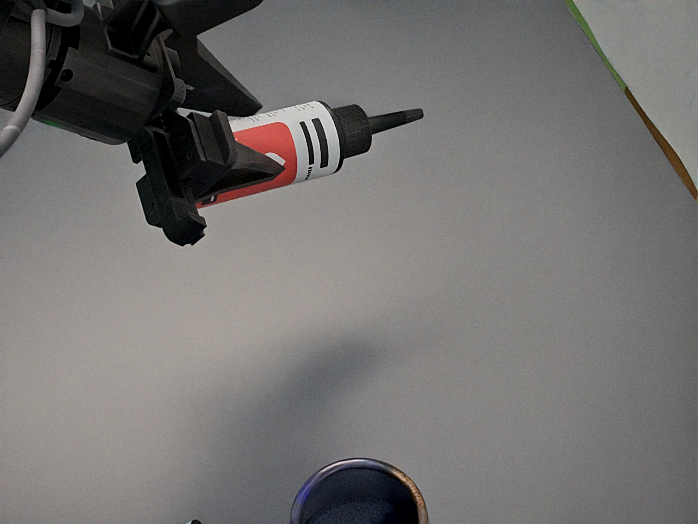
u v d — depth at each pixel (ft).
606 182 2.795
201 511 2.379
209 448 2.451
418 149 2.855
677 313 2.604
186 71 2.223
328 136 2.321
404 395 2.508
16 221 2.760
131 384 2.531
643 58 2.831
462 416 2.481
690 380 2.517
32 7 1.732
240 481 2.411
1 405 2.510
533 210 2.755
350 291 2.646
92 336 2.595
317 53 3.023
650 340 2.570
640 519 2.356
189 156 1.995
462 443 2.448
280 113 2.320
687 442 2.442
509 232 2.724
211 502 2.388
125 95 1.966
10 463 2.439
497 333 2.584
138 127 2.017
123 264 2.693
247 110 2.333
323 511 2.287
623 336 2.576
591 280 2.652
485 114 2.909
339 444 2.451
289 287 2.654
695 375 2.523
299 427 2.473
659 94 2.814
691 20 2.592
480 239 2.715
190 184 2.013
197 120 2.015
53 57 1.862
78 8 1.864
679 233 2.716
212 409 2.498
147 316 2.620
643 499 2.378
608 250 2.694
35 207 2.780
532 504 2.376
